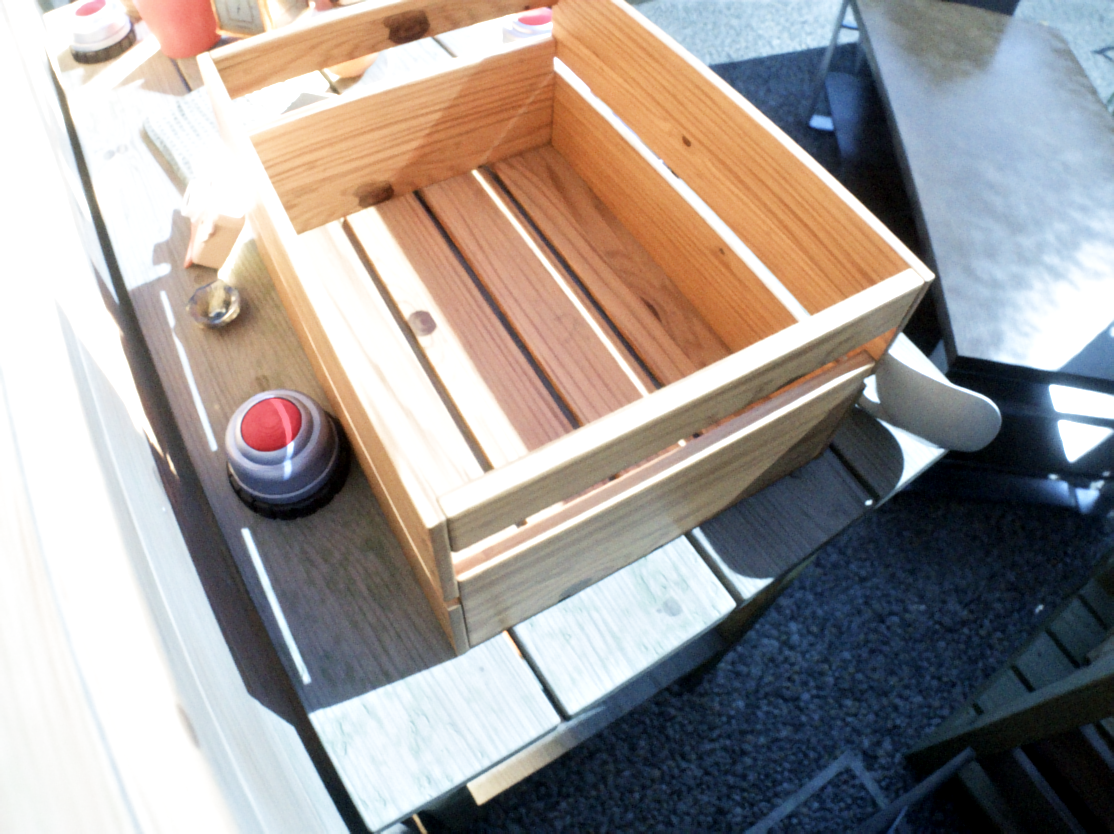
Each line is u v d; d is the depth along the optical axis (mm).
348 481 541
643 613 495
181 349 599
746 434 425
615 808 1134
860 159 1748
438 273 636
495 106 658
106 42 821
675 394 346
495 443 551
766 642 1285
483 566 378
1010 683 1130
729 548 522
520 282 632
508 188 700
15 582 169
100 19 805
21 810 118
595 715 1004
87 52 821
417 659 475
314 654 474
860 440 571
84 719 168
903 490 1427
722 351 601
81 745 158
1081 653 1154
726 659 1269
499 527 345
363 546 515
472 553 382
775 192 475
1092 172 1354
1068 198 1300
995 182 1307
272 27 769
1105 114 1482
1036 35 1657
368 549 514
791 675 1253
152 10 760
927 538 1395
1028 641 1244
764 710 1221
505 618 460
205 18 800
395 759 440
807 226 461
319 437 504
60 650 176
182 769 215
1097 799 813
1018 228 1240
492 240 658
